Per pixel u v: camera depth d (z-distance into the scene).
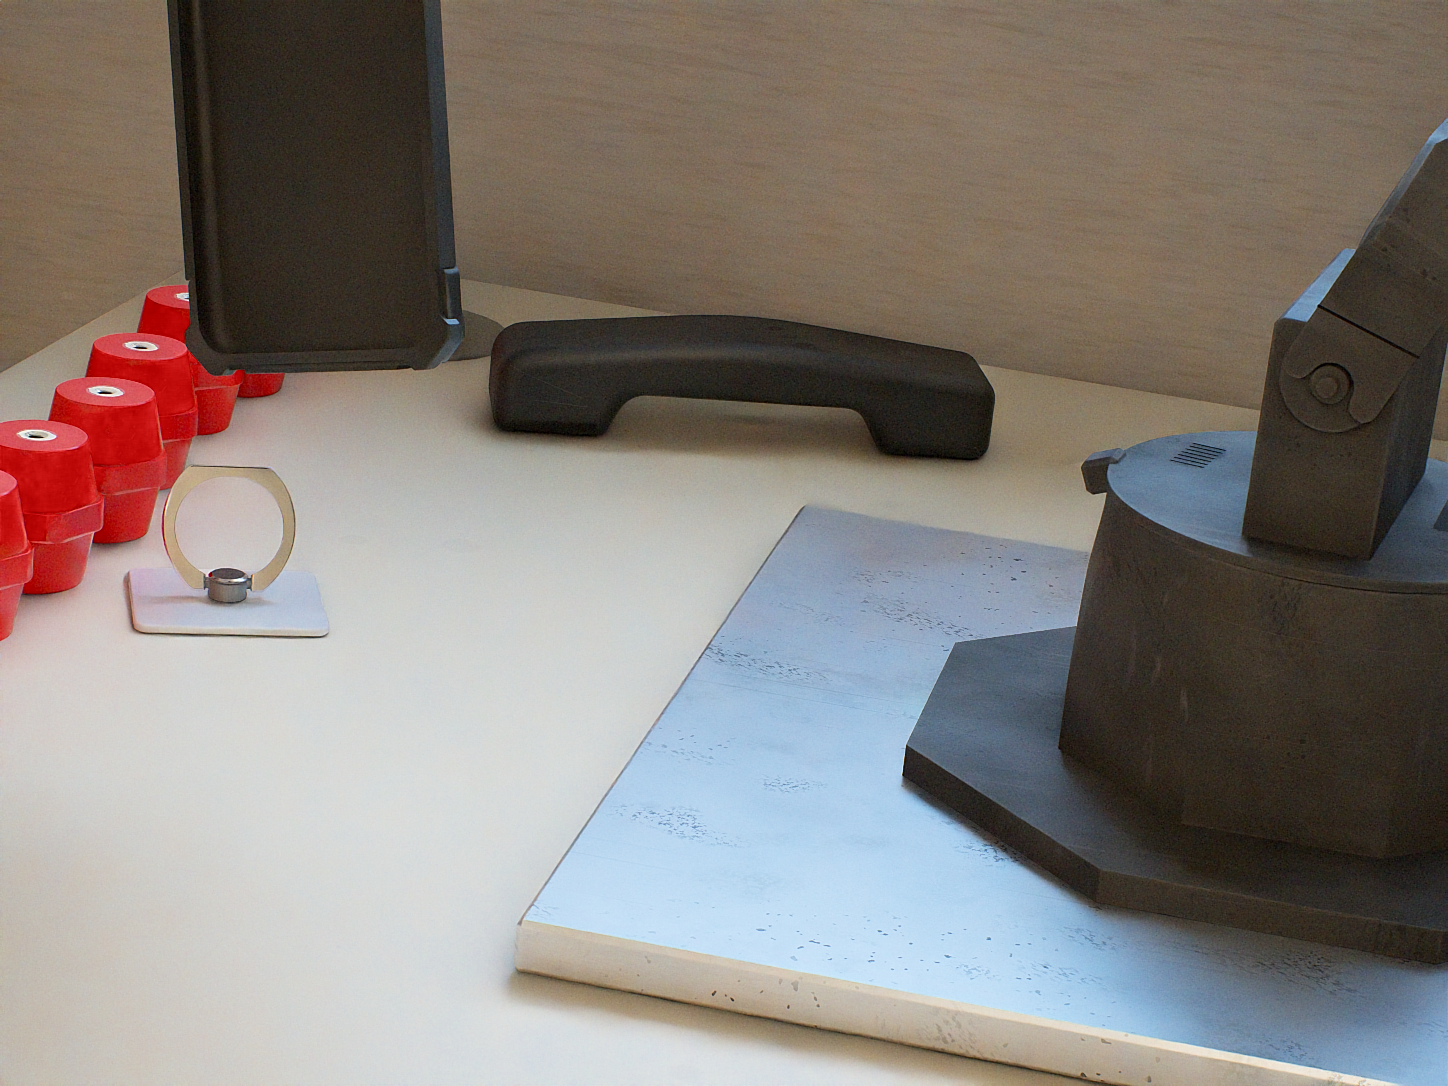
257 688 0.999
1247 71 1.354
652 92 1.415
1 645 1.010
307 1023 0.809
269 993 0.822
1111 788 0.931
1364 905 0.875
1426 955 0.868
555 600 1.091
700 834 0.898
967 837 0.913
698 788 0.926
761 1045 0.822
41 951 0.830
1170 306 1.388
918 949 0.846
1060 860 0.893
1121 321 1.395
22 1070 0.775
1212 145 1.366
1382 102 1.345
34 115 1.485
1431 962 0.868
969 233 1.400
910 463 1.262
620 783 0.924
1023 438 1.305
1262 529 0.906
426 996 0.828
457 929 0.864
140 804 0.915
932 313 1.413
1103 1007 0.827
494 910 0.876
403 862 0.898
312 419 1.240
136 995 0.814
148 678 0.997
